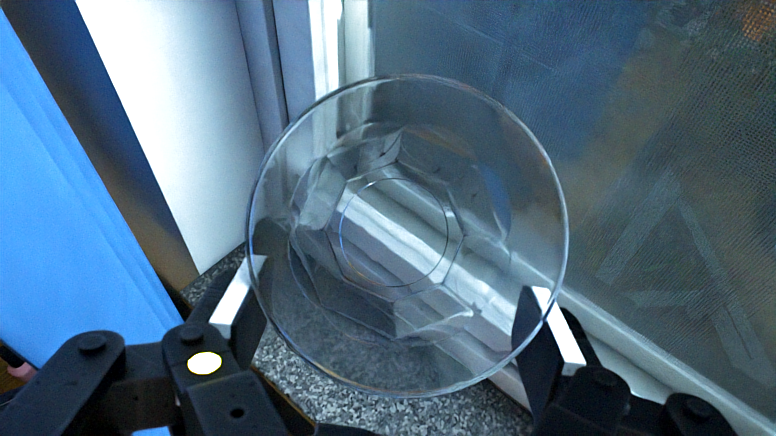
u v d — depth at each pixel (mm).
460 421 489
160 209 509
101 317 187
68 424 90
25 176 148
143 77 385
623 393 115
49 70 468
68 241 170
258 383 97
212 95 446
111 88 379
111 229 242
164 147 437
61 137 220
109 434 112
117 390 108
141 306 236
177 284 717
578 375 119
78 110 487
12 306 132
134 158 457
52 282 154
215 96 449
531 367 143
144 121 407
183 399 99
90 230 191
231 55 438
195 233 529
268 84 452
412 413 492
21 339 130
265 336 530
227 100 463
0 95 143
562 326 138
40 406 93
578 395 113
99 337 109
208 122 460
